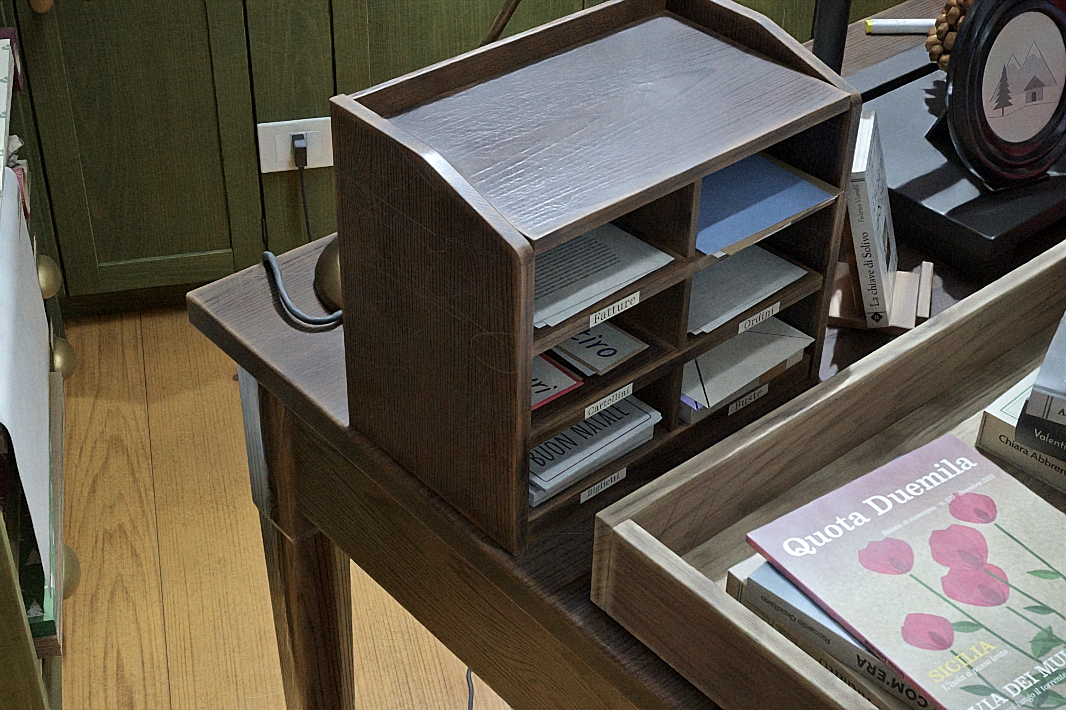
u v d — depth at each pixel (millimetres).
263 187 2390
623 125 950
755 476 978
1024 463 1033
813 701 808
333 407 1086
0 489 1600
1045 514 932
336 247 1217
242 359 1156
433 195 882
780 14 2434
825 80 1002
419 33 2310
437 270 910
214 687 1897
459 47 2338
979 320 1085
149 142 2310
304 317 1156
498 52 996
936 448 980
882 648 844
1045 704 815
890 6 2472
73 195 2322
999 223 1215
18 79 2034
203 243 2431
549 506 980
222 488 2186
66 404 2327
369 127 905
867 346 1157
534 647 1044
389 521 1141
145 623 1979
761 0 2412
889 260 1179
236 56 2254
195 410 2322
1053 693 821
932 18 1621
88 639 1955
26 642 1552
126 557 2072
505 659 1083
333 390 1102
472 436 954
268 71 2280
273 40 2253
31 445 1620
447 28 2315
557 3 2325
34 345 1781
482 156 916
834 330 1172
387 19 2285
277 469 1249
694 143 934
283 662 1425
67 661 1925
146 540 2099
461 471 981
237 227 2420
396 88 952
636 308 1016
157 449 2249
